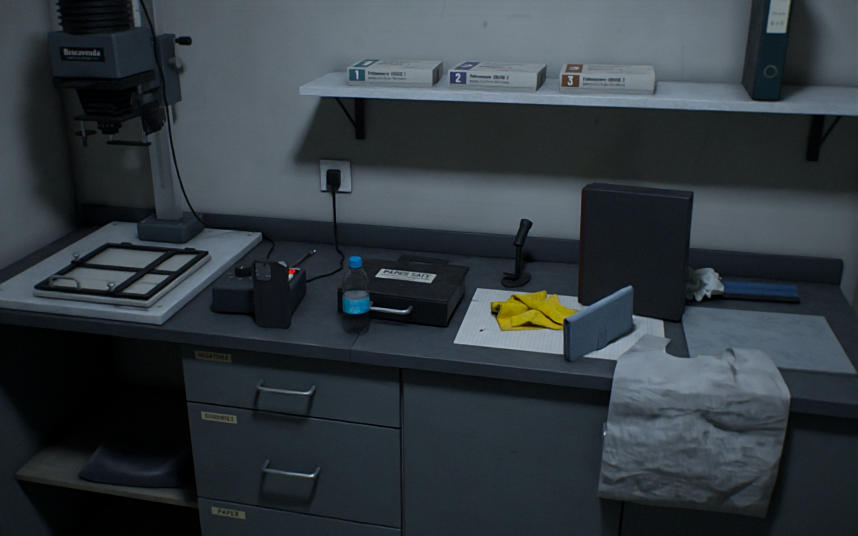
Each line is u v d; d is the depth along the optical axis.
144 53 1.955
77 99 2.369
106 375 2.616
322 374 1.793
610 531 1.752
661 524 1.717
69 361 2.427
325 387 1.803
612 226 1.819
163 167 2.230
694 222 2.065
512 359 1.678
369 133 2.192
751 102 1.715
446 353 1.705
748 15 1.878
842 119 1.904
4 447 2.187
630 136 2.032
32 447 2.297
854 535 1.621
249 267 1.921
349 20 2.103
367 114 2.175
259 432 1.888
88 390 2.530
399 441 1.804
